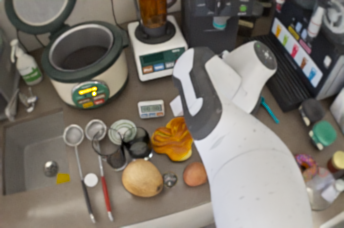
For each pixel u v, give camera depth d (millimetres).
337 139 873
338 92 947
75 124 930
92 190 791
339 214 711
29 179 994
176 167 837
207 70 428
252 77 485
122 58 906
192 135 343
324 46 779
